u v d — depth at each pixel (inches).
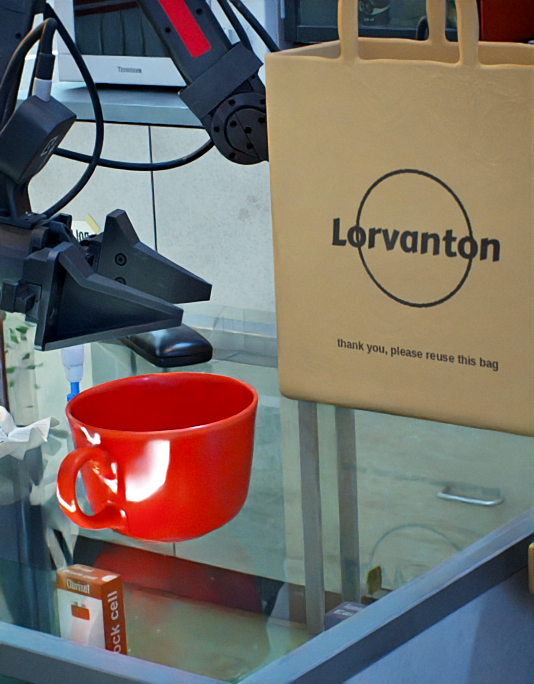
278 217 57.01
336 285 56.38
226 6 63.19
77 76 137.33
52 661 41.69
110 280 46.20
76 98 133.25
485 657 46.58
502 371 53.71
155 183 129.26
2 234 47.36
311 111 55.55
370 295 55.76
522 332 53.06
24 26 63.25
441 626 44.74
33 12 63.23
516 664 47.90
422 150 53.66
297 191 56.47
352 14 54.01
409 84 53.44
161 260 48.95
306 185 56.23
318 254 56.51
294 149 56.20
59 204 67.25
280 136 56.34
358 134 54.79
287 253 57.13
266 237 124.84
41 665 41.92
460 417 54.81
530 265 52.46
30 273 45.32
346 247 55.88
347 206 55.55
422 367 55.25
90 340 46.16
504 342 53.47
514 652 47.74
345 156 55.21
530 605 48.12
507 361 53.55
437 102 53.04
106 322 46.45
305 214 56.48
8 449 52.68
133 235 49.53
